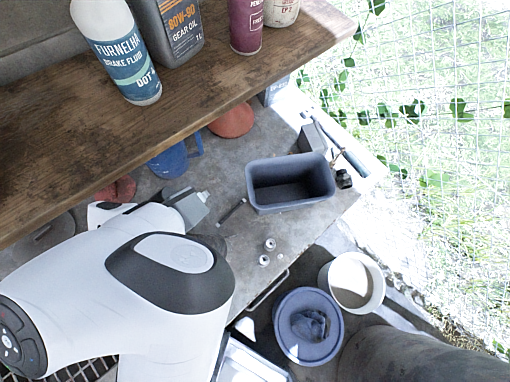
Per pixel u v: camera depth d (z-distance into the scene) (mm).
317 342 996
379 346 1117
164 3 362
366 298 1270
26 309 158
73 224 625
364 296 1273
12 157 370
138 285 188
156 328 182
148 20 374
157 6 359
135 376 204
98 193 661
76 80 433
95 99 422
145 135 404
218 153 752
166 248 218
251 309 691
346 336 1373
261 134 792
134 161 390
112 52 323
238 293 608
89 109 413
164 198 361
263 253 650
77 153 381
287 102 851
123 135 400
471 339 1355
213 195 699
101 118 409
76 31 483
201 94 446
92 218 313
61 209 360
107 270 195
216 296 202
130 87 381
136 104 419
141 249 209
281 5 486
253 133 790
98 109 415
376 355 1080
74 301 172
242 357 1168
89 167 374
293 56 504
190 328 189
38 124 394
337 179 722
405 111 906
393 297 1475
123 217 271
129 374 207
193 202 386
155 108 426
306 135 692
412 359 919
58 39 473
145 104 421
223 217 672
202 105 437
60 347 163
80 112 410
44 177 362
